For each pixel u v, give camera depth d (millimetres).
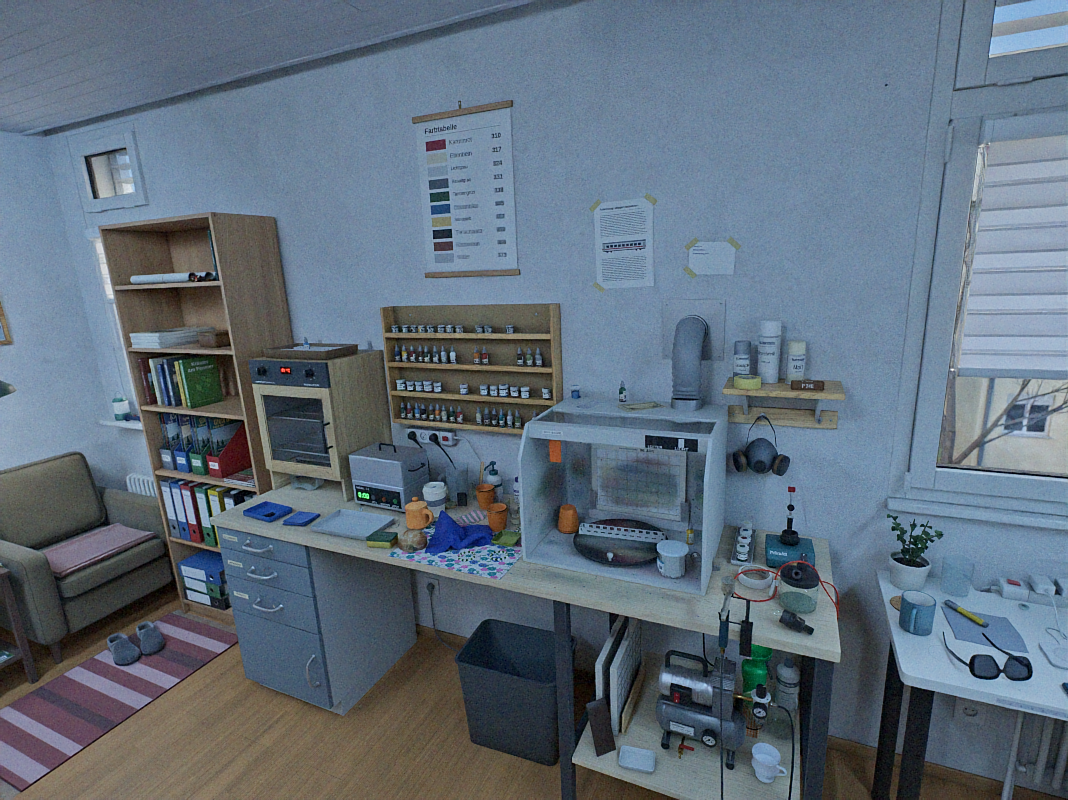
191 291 2920
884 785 1831
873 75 1567
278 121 2459
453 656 2663
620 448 1980
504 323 2223
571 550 1854
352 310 2536
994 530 1702
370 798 1960
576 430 1712
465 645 2158
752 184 1754
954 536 1750
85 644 2880
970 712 1849
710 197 1812
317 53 2154
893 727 1775
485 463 2429
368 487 2262
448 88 2097
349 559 2311
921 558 1754
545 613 2485
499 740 2106
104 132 2953
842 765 2003
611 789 1952
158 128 2775
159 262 2870
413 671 2575
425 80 2127
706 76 1737
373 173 2320
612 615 2241
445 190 2196
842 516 1874
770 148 1711
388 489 2217
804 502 1914
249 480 2647
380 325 2490
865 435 1788
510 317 2205
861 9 1544
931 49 1503
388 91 2203
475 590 2623
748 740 1817
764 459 1858
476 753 2123
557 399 2141
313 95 2352
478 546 1930
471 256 2217
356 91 2262
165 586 3398
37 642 2676
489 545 1934
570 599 1628
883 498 1809
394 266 2385
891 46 1536
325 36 2005
